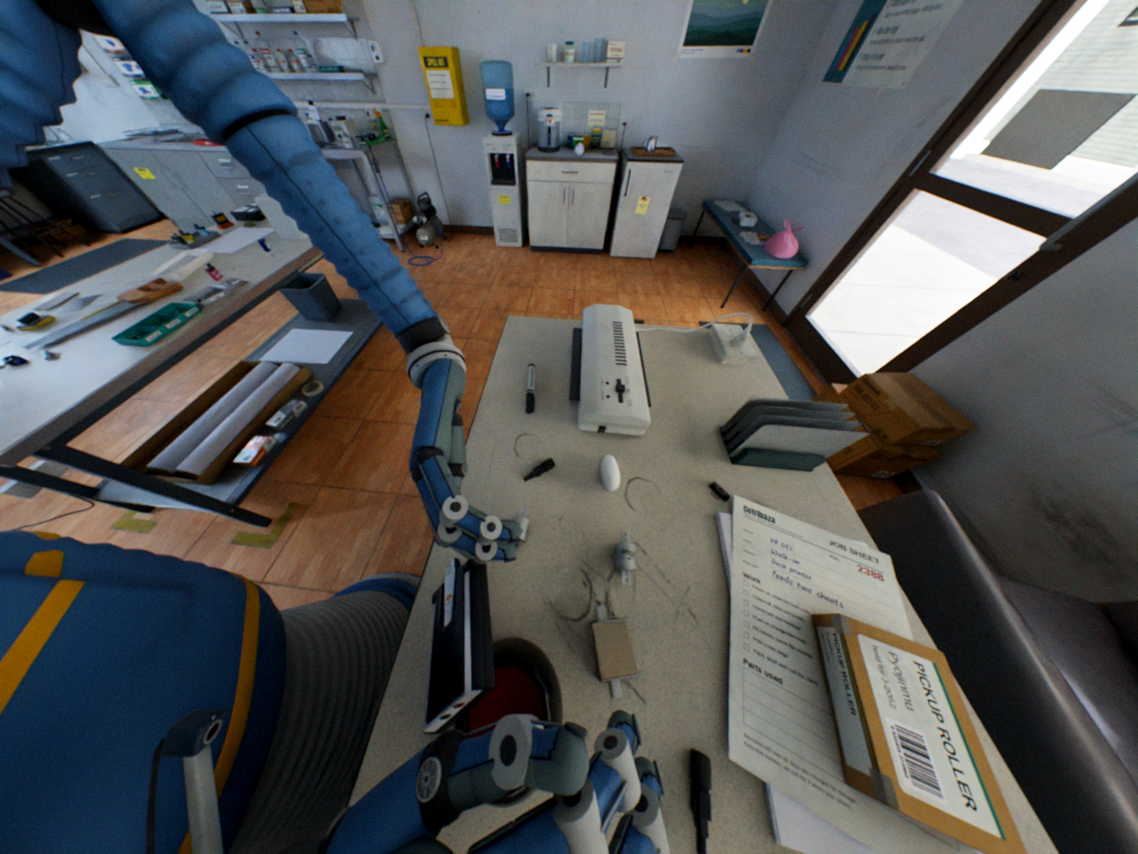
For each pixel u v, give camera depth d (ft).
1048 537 3.135
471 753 0.593
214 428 4.134
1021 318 3.446
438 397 1.195
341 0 7.123
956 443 3.922
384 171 9.903
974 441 3.753
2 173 0.776
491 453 1.686
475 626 0.952
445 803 0.552
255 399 4.366
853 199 5.678
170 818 0.995
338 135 8.340
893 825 0.847
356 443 5.012
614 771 0.585
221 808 1.119
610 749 0.616
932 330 4.317
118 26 0.725
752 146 8.429
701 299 8.142
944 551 1.929
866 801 0.874
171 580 1.252
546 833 0.503
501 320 7.432
